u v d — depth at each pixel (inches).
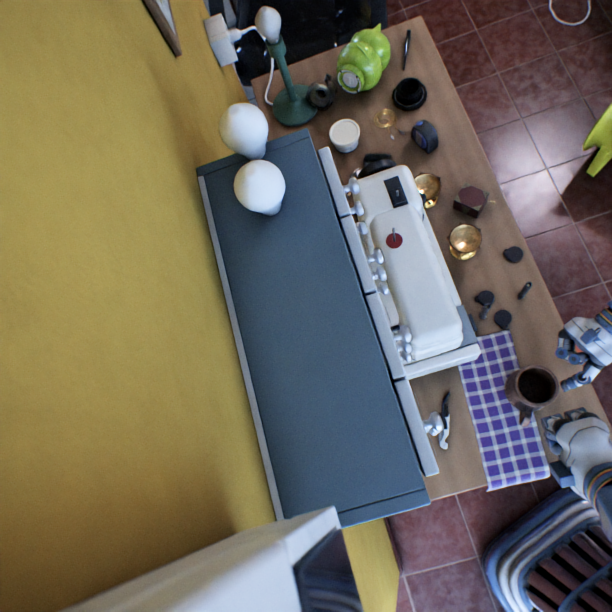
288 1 74.82
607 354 38.23
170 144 23.83
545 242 77.41
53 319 10.61
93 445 10.57
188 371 17.02
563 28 87.17
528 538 60.72
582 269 75.22
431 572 67.90
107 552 9.91
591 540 54.99
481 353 45.56
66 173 13.15
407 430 22.02
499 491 69.07
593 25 86.23
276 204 23.42
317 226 24.65
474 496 69.48
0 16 12.42
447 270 45.43
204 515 14.69
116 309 13.46
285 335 23.39
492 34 89.55
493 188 49.86
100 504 10.18
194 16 44.88
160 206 19.60
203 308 20.80
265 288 24.25
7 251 9.86
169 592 6.60
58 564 8.56
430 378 45.92
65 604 8.43
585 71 84.12
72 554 8.96
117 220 15.31
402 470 20.79
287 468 21.69
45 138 12.67
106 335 12.52
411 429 21.83
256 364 23.27
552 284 75.45
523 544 60.57
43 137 12.59
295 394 22.53
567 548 56.44
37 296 10.33
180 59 32.61
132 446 12.06
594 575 49.16
